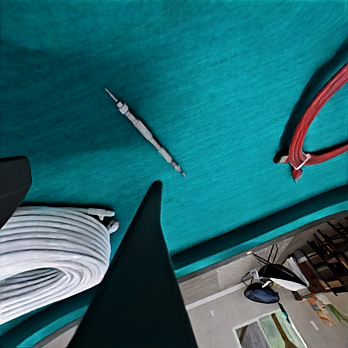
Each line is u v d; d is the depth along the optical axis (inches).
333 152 11.78
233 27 5.72
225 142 9.08
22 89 5.35
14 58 4.96
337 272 158.71
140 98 6.45
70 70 5.29
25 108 5.66
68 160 7.29
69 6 4.57
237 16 5.57
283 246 150.89
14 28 4.69
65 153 7.05
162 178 9.56
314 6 6.21
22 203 8.09
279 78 7.44
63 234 7.76
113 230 10.73
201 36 5.64
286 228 16.00
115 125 6.87
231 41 5.98
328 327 187.39
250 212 15.48
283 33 6.32
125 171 8.53
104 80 5.73
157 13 4.98
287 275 120.31
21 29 4.70
